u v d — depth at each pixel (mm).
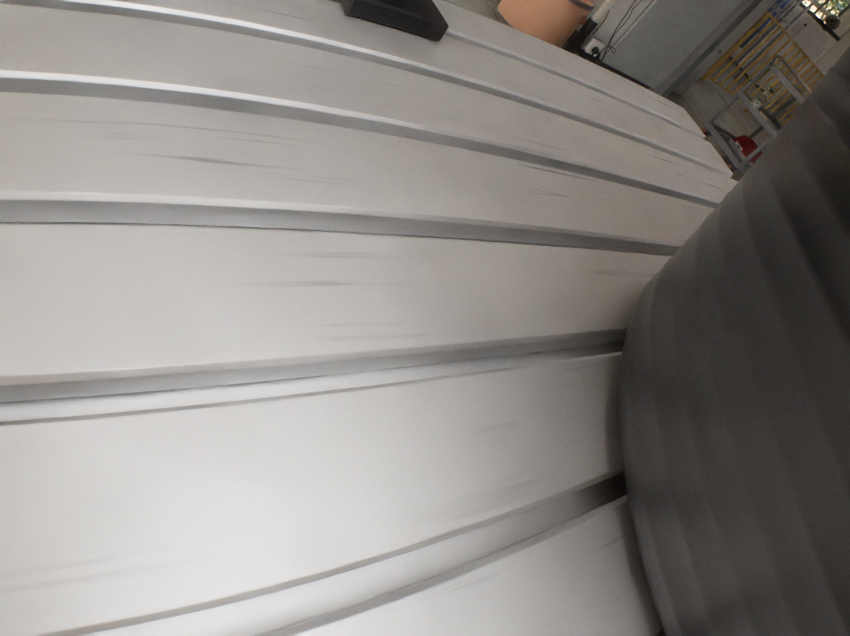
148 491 97
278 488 112
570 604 131
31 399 102
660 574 135
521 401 162
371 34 244
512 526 150
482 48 303
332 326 142
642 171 325
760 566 106
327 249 156
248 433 115
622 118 365
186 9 185
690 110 4098
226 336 125
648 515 142
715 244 156
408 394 142
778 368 111
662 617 133
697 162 424
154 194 135
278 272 142
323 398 129
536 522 155
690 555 126
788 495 102
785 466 104
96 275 115
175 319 120
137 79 153
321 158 176
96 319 110
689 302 155
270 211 156
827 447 94
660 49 3024
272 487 111
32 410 102
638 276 244
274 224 162
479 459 142
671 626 129
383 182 185
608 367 194
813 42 8434
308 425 123
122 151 136
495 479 141
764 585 104
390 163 193
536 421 160
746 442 116
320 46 222
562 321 194
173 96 163
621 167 309
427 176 200
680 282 168
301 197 162
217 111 163
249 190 153
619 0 2874
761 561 106
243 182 153
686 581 126
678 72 2261
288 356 130
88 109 137
